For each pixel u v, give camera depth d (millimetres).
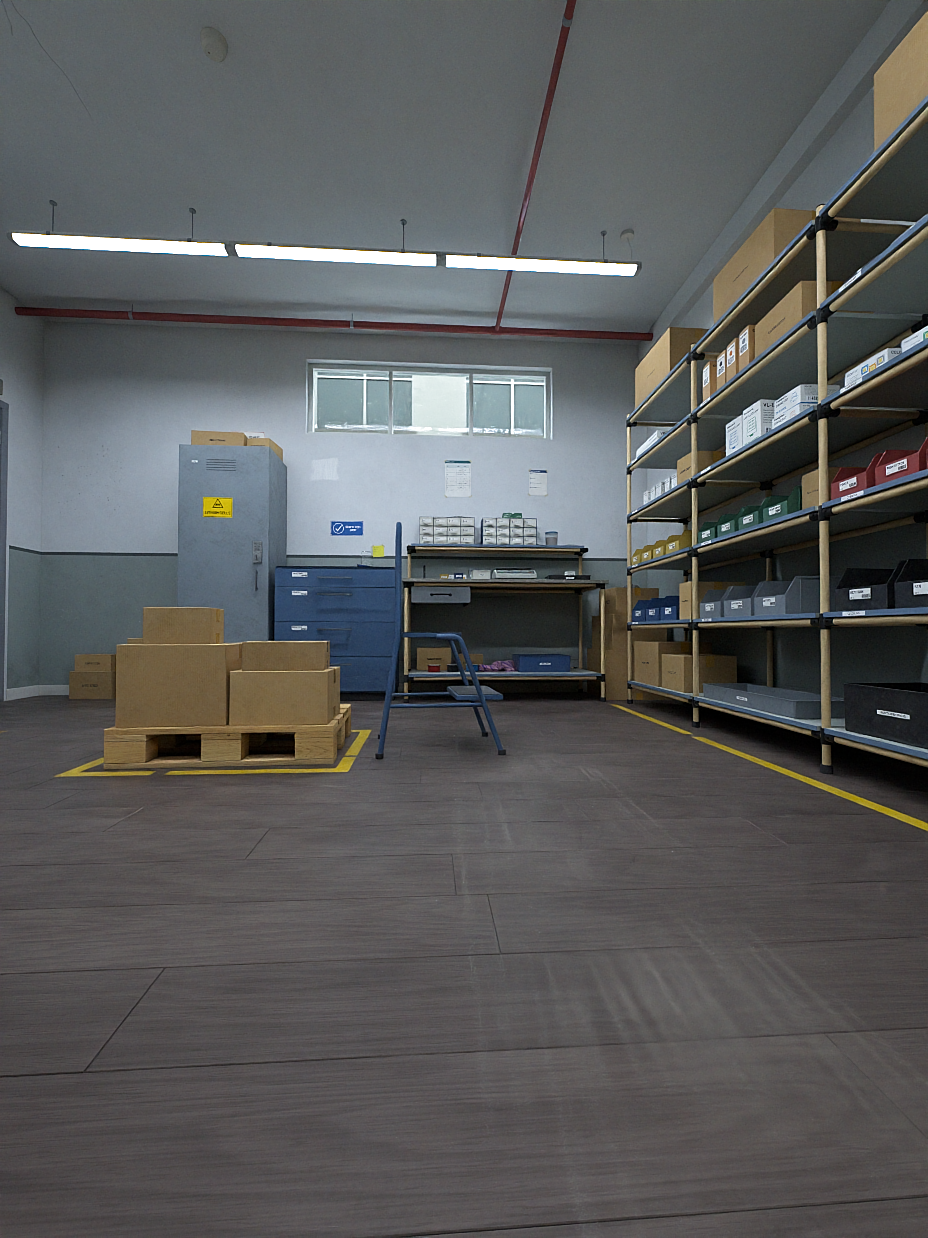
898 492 1555
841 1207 451
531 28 2114
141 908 936
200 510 3695
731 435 2506
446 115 2470
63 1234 429
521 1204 452
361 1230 433
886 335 2018
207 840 1241
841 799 1554
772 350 2127
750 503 3000
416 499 4286
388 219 3093
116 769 1880
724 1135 515
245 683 1966
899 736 1579
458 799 1548
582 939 843
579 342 4402
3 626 3707
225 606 3695
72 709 3328
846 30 2119
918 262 1620
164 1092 562
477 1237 428
